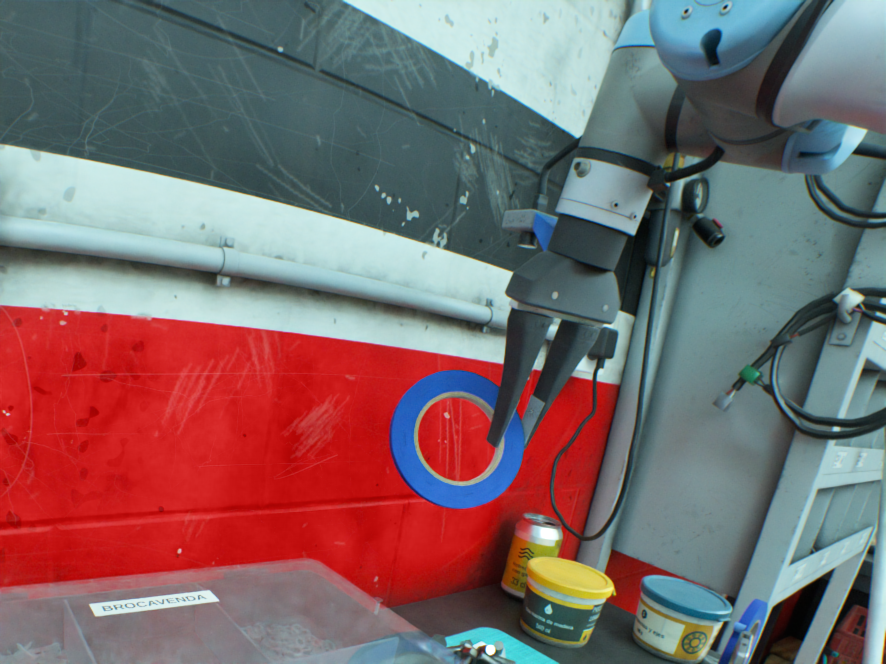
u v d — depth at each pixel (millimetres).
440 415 675
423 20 494
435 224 582
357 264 547
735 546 784
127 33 374
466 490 508
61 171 386
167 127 414
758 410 745
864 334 616
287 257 506
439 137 549
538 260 424
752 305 737
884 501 798
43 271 404
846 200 640
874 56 206
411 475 505
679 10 233
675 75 258
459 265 618
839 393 640
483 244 628
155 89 399
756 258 726
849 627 2189
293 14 431
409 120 524
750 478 761
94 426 464
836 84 218
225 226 466
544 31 576
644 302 834
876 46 205
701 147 337
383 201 539
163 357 476
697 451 821
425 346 628
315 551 637
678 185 700
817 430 637
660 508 877
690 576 842
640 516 905
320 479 608
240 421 535
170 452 508
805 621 2430
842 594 1244
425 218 573
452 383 510
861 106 216
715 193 757
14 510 449
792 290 695
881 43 204
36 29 345
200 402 508
